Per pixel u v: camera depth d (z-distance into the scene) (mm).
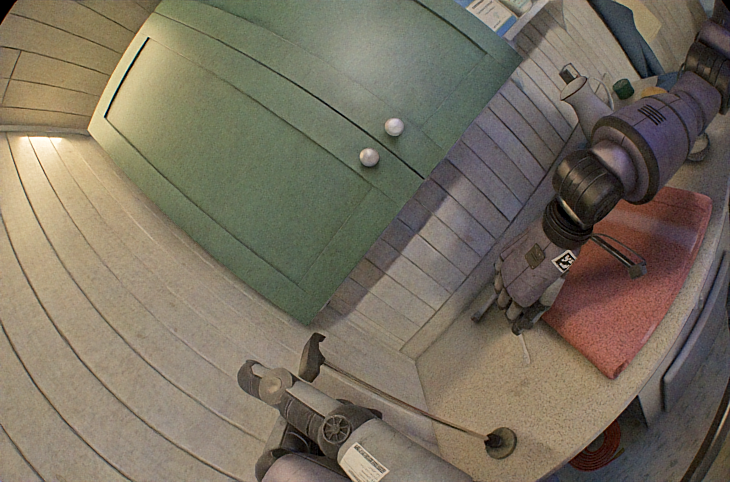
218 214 476
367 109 427
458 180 758
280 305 524
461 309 856
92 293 248
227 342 423
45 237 201
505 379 521
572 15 547
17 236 139
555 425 332
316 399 139
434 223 792
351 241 492
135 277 352
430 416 353
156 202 453
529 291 404
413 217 785
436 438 559
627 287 334
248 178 460
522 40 613
